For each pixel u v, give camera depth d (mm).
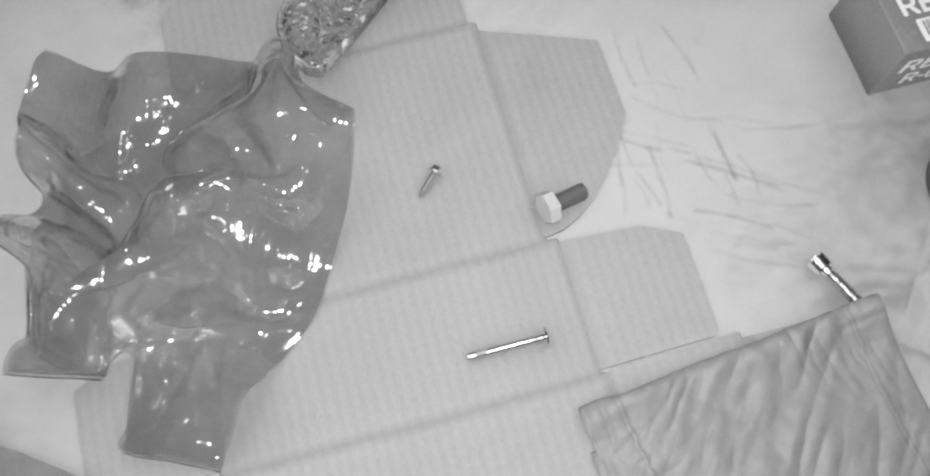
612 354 527
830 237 556
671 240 552
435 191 563
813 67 600
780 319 538
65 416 515
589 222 559
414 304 537
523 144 575
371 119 580
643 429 505
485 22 610
